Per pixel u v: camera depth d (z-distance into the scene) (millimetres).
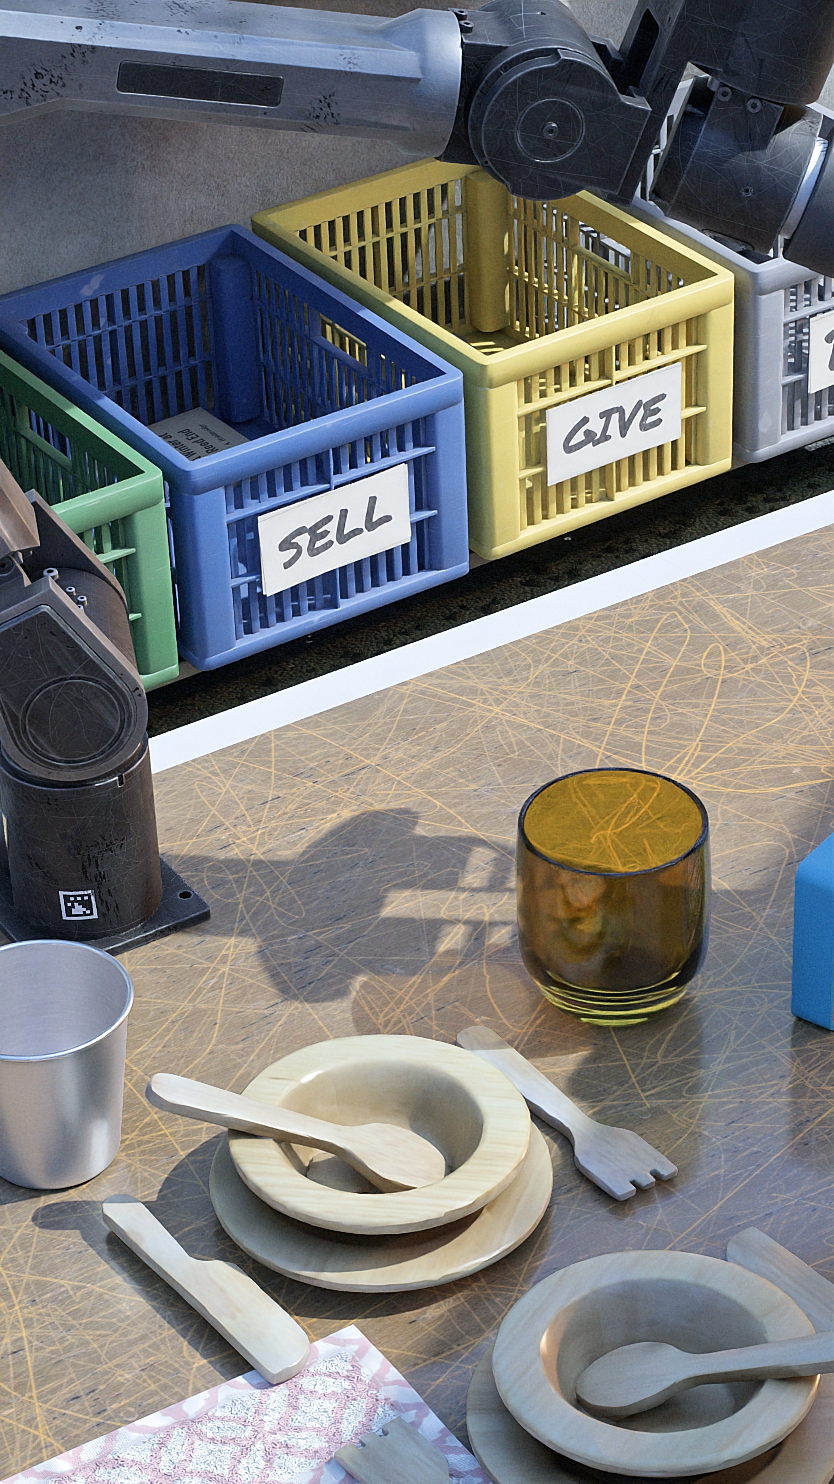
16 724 1431
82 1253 1352
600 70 1330
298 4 3380
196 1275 1322
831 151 1369
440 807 1591
